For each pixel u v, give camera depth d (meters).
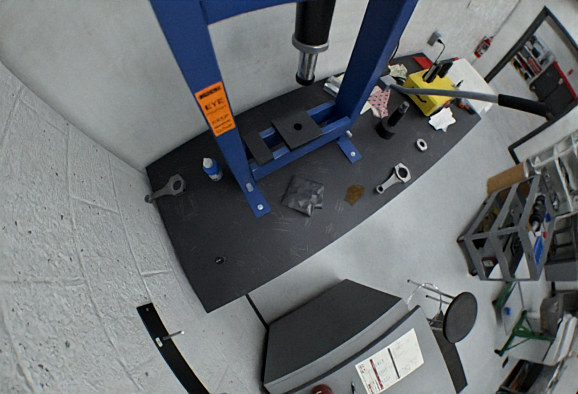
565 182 0.816
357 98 0.547
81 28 0.211
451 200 1.664
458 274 1.450
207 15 0.158
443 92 0.339
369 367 0.552
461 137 0.838
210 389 0.384
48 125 0.280
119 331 0.274
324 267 1.514
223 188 0.747
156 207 0.797
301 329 0.941
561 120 0.746
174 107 0.616
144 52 0.382
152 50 0.392
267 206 0.723
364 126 0.829
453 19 0.755
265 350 0.984
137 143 0.642
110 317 0.276
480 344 1.175
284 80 0.798
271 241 0.695
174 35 0.160
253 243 0.692
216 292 0.643
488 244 1.370
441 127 0.833
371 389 0.518
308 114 0.617
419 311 0.609
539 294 1.201
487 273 1.251
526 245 0.727
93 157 0.466
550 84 1.898
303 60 0.346
